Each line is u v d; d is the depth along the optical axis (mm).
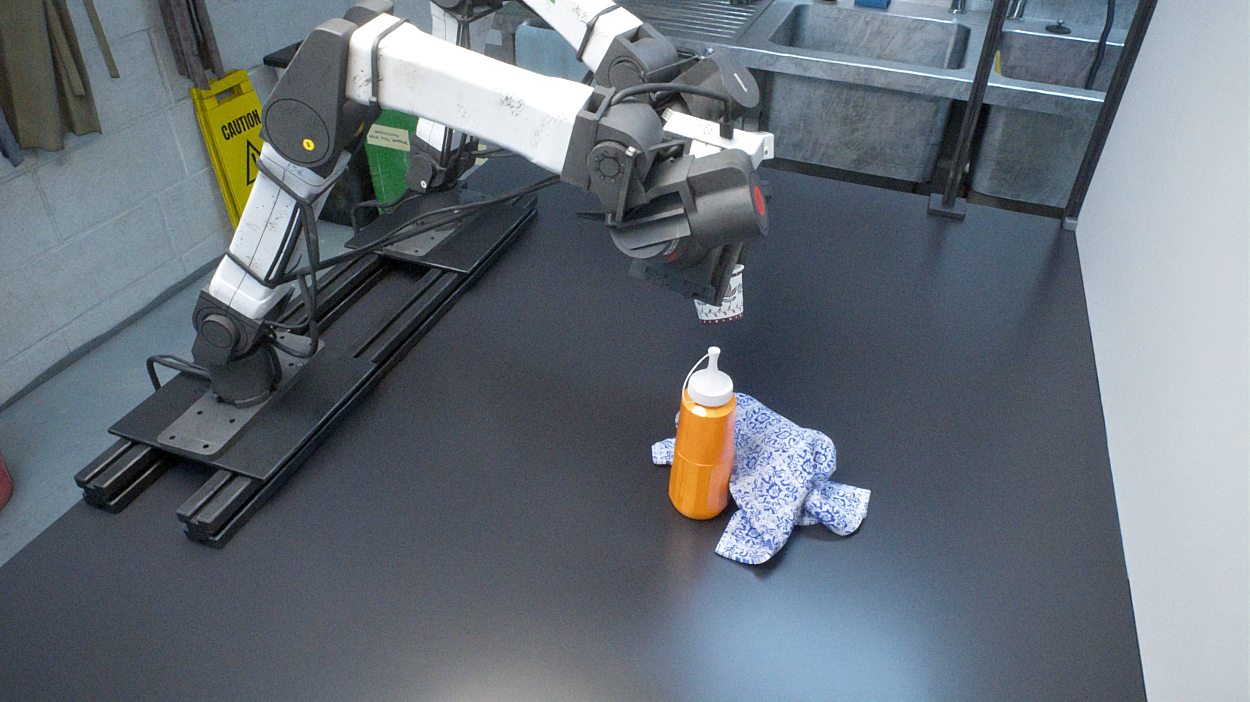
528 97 640
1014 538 857
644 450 942
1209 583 653
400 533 835
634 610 772
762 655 739
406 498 873
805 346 1111
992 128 2078
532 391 1018
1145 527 808
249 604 763
